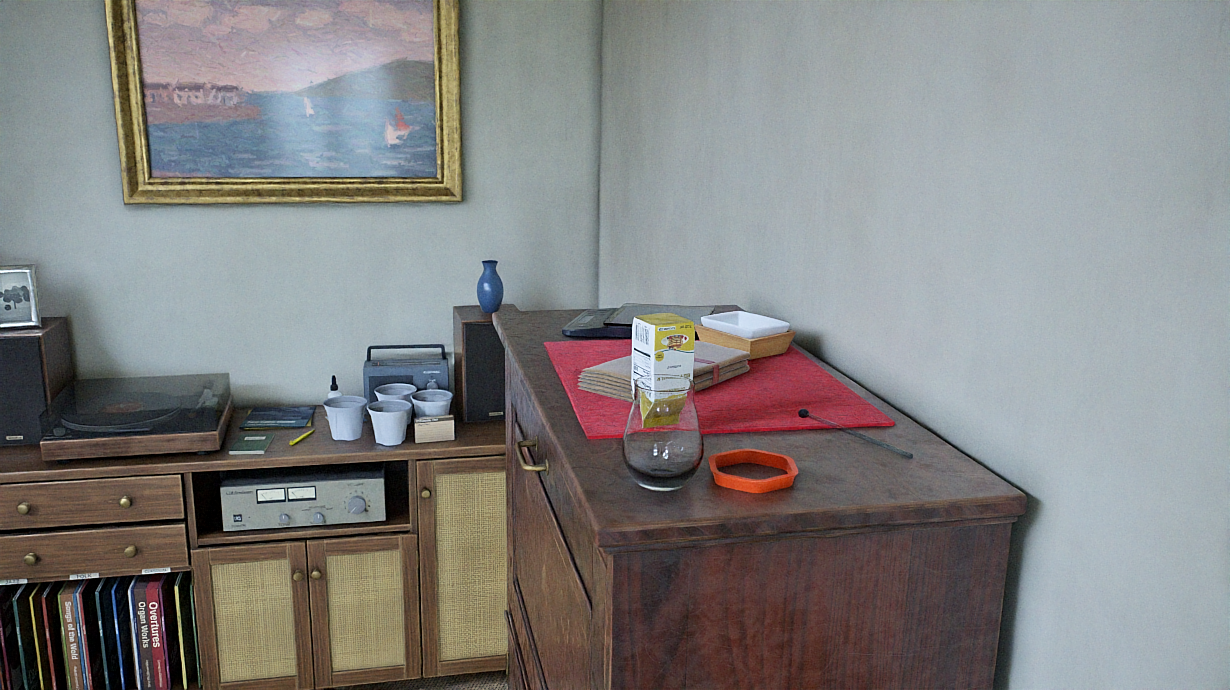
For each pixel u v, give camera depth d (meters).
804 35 1.702
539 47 3.198
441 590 3.046
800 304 1.760
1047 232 1.100
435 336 3.346
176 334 3.174
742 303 2.046
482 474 2.987
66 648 2.889
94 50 2.940
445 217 3.262
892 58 1.415
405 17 3.080
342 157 3.137
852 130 1.543
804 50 1.705
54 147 2.978
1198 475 0.906
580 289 3.411
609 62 3.131
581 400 1.388
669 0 2.471
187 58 2.981
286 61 3.039
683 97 2.388
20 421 2.866
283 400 3.291
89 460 2.798
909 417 1.406
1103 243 1.015
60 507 2.753
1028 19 1.118
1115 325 1.002
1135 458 0.982
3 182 2.972
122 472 2.765
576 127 3.281
